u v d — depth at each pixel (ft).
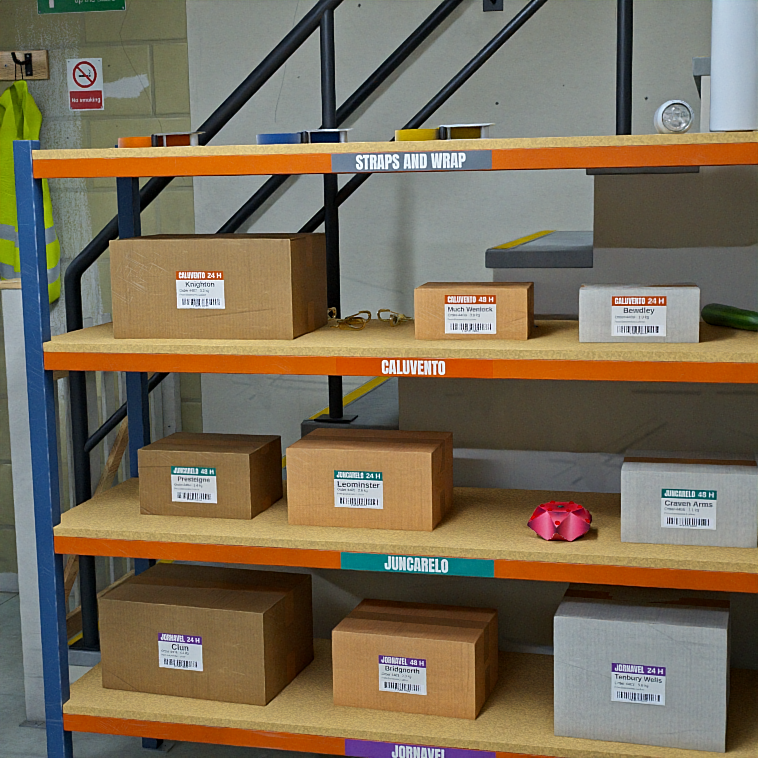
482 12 12.756
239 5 13.332
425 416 10.086
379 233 13.322
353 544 8.455
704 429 9.588
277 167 8.206
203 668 9.154
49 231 13.759
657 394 9.633
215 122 10.219
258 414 13.927
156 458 9.168
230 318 8.749
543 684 9.347
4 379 14.602
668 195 9.410
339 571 10.444
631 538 8.324
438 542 8.414
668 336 8.169
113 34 13.705
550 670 9.607
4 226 13.865
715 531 8.203
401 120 13.100
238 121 13.512
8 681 12.279
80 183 14.042
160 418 13.928
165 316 8.842
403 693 8.881
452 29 12.849
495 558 8.238
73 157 8.536
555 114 12.727
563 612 8.445
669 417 9.637
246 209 13.320
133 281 8.853
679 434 9.637
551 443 9.878
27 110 13.654
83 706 9.117
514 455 9.960
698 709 8.208
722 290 9.415
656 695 8.266
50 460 8.911
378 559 8.419
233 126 13.532
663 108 8.050
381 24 13.010
